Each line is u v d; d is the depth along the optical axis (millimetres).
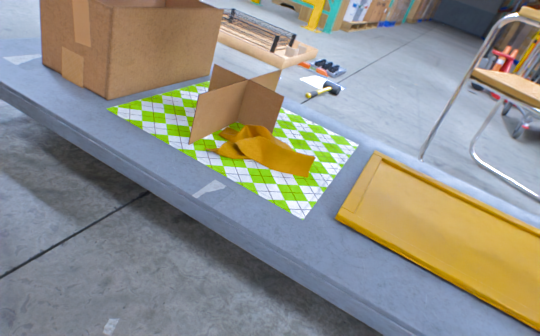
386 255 659
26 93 755
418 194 881
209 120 805
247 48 2286
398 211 782
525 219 977
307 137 994
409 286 607
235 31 2751
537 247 836
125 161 681
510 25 13808
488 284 658
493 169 1793
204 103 748
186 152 747
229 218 617
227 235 631
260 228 618
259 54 2267
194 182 671
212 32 1076
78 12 766
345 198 785
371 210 752
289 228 641
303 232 643
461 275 639
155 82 953
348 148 1016
